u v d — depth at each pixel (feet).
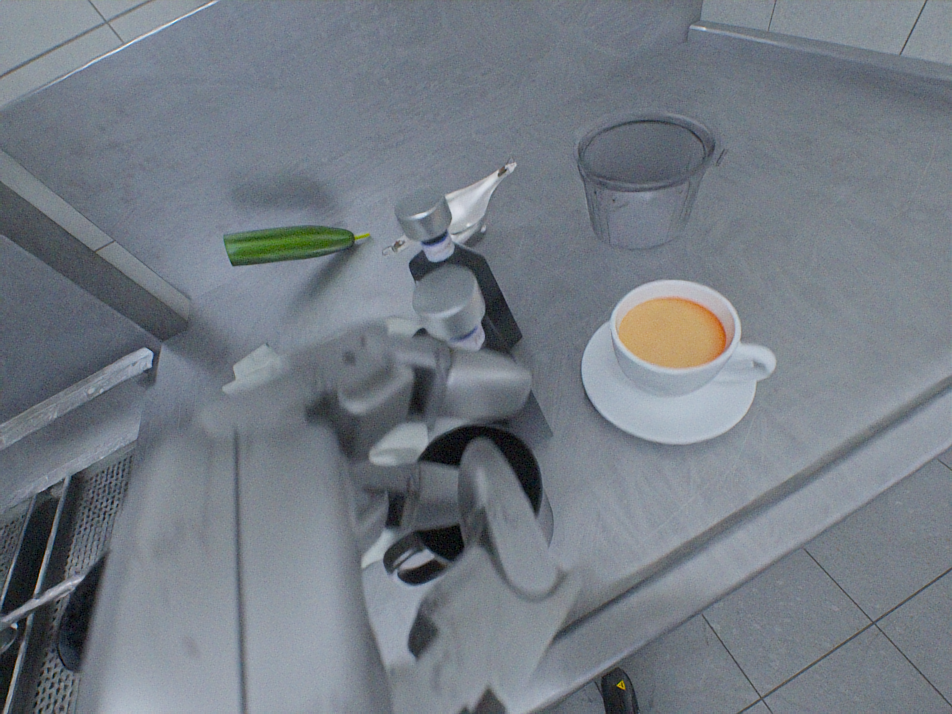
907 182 1.294
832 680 2.583
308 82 1.699
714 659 2.807
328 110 1.802
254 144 1.769
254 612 0.167
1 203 1.515
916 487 3.047
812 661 2.661
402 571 0.837
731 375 0.952
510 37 1.912
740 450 0.969
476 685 0.237
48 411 1.892
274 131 1.768
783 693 2.613
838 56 1.695
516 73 2.040
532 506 1.006
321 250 1.878
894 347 1.007
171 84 1.517
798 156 1.503
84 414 2.046
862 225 1.246
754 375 0.899
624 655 0.747
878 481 0.790
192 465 0.209
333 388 0.303
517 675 0.247
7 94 1.426
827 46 1.744
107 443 2.199
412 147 2.074
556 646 0.781
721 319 0.944
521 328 1.383
